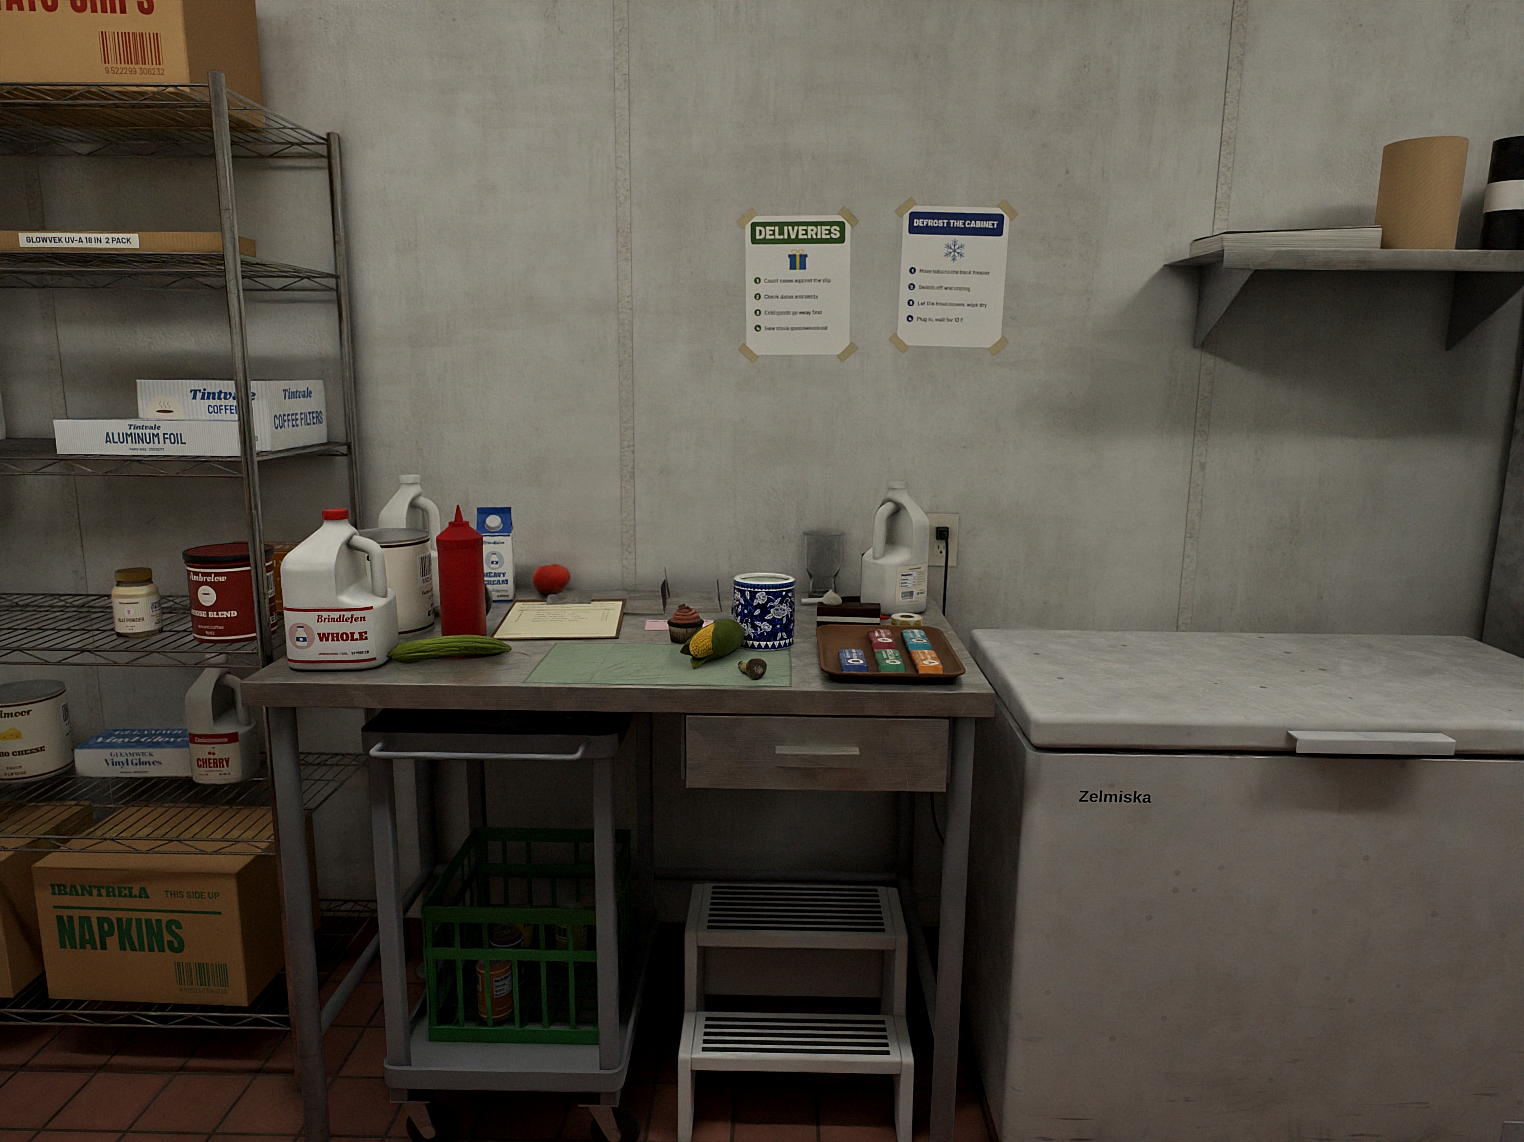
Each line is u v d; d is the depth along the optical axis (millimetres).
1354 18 2025
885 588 2032
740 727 1591
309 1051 1737
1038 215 2105
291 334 2174
